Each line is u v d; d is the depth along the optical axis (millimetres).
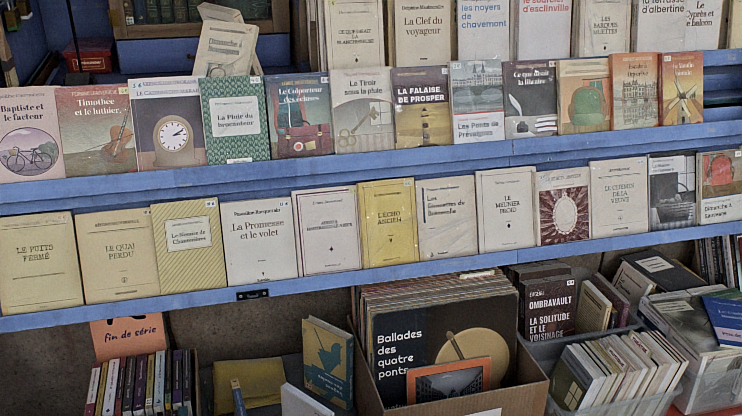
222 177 1184
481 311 1321
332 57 1325
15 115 1116
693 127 1417
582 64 1361
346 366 1398
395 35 1350
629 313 1658
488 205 1352
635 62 1390
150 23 1598
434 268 1306
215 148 1194
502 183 1354
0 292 1138
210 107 1184
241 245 1227
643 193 1445
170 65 1614
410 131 1284
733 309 1489
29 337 1452
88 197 1151
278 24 1633
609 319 1520
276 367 1548
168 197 1184
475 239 1357
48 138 1133
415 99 1281
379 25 1335
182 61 1618
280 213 1238
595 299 1536
